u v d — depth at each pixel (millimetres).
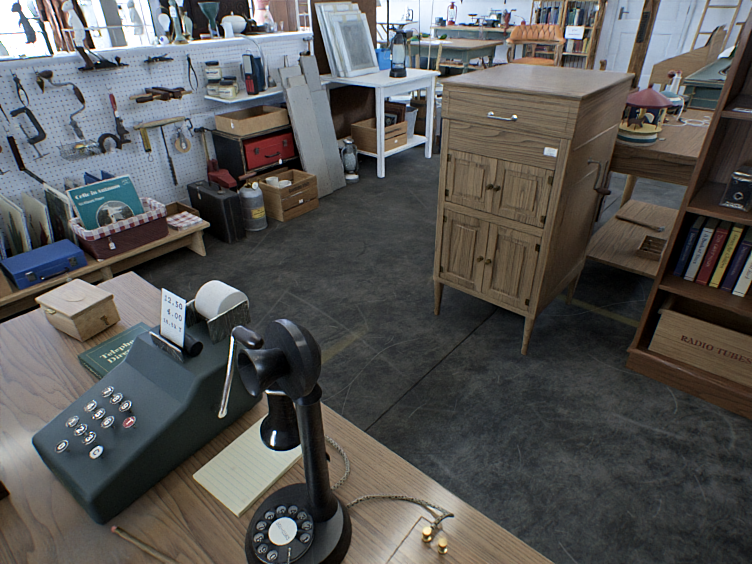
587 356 2017
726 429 1677
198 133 3240
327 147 3592
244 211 3043
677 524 1386
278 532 575
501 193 1769
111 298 961
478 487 1497
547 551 1325
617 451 1605
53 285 2229
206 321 780
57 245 2343
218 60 3180
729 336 1671
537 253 1773
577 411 1758
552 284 1934
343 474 679
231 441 732
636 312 2281
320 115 3503
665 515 1410
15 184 2552
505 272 1906
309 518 590
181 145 3117
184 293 2483
